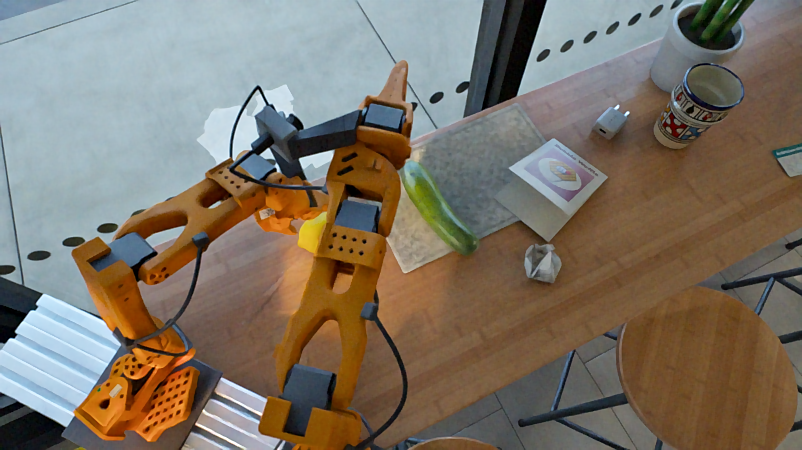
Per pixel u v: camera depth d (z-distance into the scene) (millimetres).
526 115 776
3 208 1750
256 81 1995
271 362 618
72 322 601
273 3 2188
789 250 1662
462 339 629
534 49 2061
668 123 717
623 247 682
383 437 580
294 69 2021
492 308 646
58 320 608
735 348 887
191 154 1845
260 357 620
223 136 1876
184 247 400
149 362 462
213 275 668
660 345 890
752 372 868
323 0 2194
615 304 647
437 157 743
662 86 794
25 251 1678
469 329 634
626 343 894
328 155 1837
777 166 738
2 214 1740
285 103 1943
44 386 568
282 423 314
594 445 1406
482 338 629
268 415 316
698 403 847
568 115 780
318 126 380
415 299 652
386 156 407
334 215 380
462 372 611
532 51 2056
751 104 788
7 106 1948
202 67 2029
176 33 2113
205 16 2156
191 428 543
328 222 384
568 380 1484
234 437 543
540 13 785
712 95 704
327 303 353
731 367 873
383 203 382
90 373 581
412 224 695
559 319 639
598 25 2118
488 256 678
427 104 1938
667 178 730
